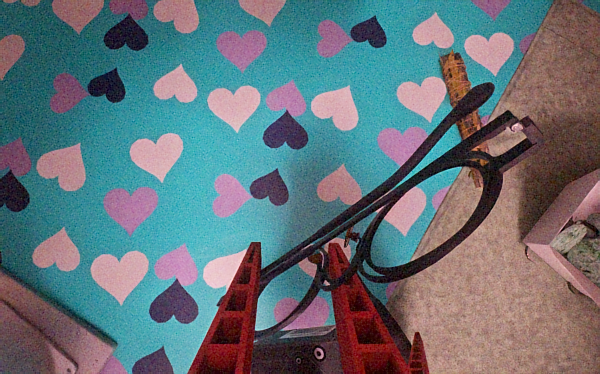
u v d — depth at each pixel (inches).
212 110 16.71
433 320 15.44
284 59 17.18
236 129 16.61
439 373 15.13
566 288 15.79
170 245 15.76
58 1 17.30
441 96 17.11
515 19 17.81
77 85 16.71
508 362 15.27
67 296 15.34
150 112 16.62
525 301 15.66
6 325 14.13
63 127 16.41
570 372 15.28
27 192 15.93
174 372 15.01
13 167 16.08
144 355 15.08
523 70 17.25
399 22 17.62
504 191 16.35
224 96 16.83
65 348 14.62
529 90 17.11
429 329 15.38
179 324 15.29
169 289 15.49
